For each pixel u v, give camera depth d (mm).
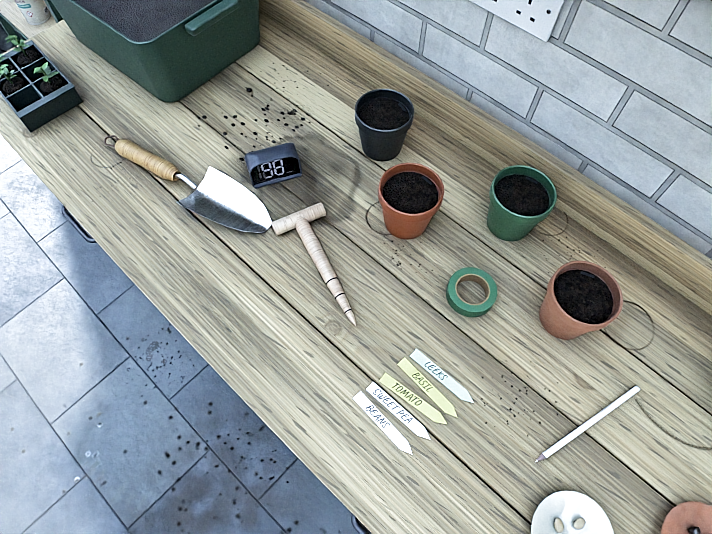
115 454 1390
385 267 709
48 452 1388
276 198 763
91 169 789
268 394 622
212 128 839
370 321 669
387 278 700
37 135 824
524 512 559
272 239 728
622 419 609
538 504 563
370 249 722
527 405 617
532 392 625
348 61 886
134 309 1602
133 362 1518
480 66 779
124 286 1641
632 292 692
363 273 703
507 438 598
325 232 735
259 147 811
